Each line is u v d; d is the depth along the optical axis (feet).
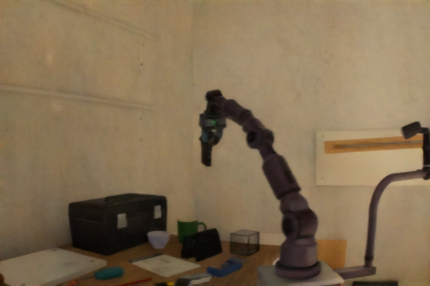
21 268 2.875
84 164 4.588
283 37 6.447
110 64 5.056
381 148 5.515
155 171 6.110
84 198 4.563
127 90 5.435
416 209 5.311
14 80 3.512
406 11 5.323
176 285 2.484
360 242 5.773
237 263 3.361
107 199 4.209
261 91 6.661
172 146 6.617
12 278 2.578
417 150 5.267
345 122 5.940
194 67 7.323
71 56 4.332
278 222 6.496
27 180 3.700
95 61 4.761
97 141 4.830
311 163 6.226
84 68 4.568
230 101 3.847
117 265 3.446
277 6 6.487
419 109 5.303
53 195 4.063
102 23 4.846
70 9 4.238
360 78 5.800
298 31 6.310
